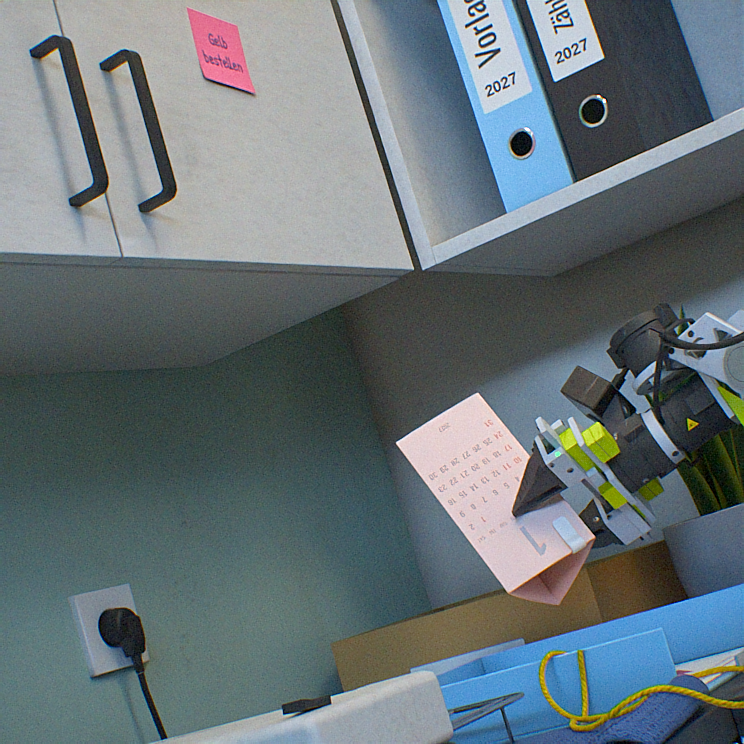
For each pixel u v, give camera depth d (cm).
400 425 200.2
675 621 146.6
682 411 139.1
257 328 163.9
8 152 113.6
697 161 148.3
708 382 138.6
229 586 166.7
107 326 141.8
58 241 115.0
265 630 169.3
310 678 173.0
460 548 195.9
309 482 185.6
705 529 152.6
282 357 189.6
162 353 161.7
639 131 147.3
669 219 173.5
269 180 142.3
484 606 160.4
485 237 156.0
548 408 188.4
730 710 112.3
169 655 155.2
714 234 175.9
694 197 165.3
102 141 123.5
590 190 149.5
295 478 183.5
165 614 156.8
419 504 199.0
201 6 142.5
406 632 165.8
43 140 117.4
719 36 173.6
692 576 154.7
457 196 168.7
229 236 133.9
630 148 147.9
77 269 119.6
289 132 148.1
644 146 147.1
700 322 136.1
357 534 190.3
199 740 94.6
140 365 164.4
